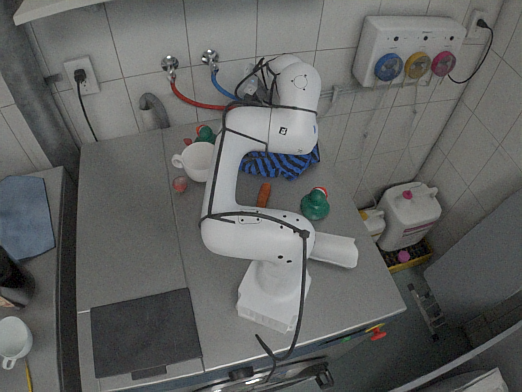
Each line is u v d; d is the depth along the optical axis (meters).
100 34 0.802
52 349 0.610
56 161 0.952
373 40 0.956
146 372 0.591
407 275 1.851
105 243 0.765
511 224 1.108
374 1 0.933
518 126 1.128
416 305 1.742
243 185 0.878
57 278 0.715
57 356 0.606
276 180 0.891
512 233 1.105
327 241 0.765
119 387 0.578
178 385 0.679
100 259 0.740
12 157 1.009
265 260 0.500
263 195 0.828
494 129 1.259
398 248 1.813
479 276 1.272
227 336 0.650
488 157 1.326
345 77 1.155
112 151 0.942
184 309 0.669
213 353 0.629
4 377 0.556
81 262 0.733
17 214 0.765
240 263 0.747
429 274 1.569
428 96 1.350
